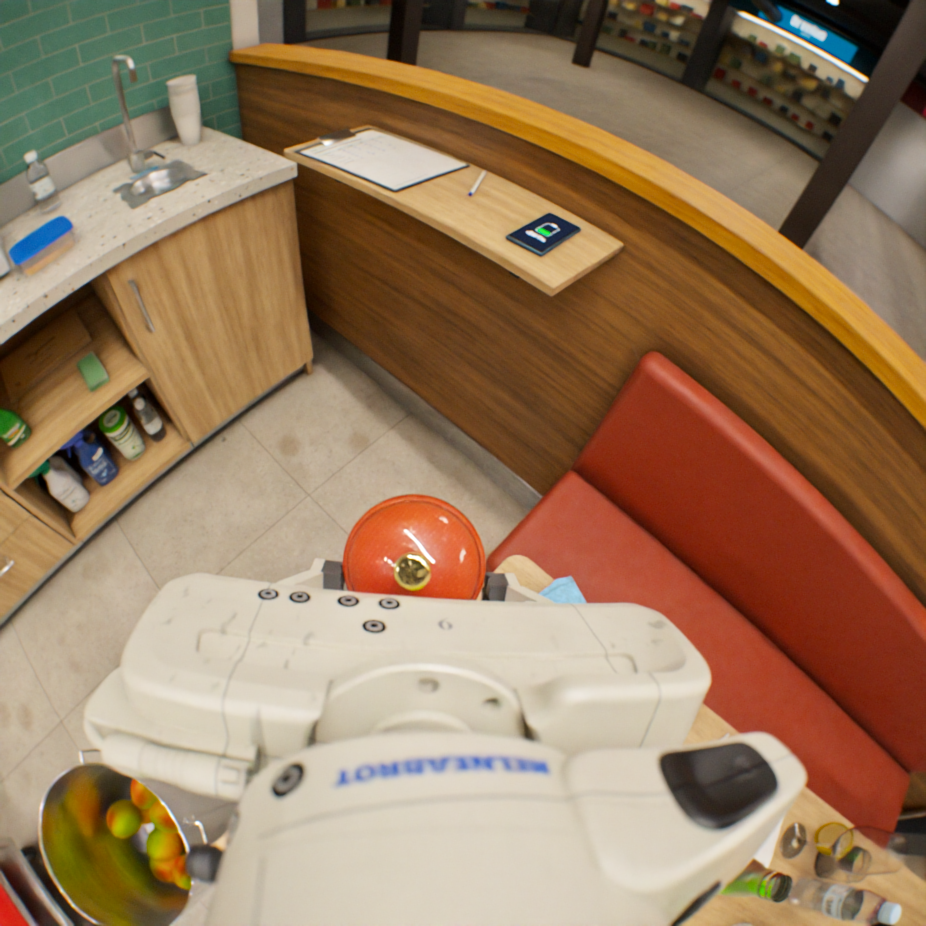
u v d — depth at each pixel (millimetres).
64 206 825
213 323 1163
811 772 822
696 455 867
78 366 1020
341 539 1451
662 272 745
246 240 1054
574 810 62
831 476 726
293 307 1390
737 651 975
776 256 575
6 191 719
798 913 431
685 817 64
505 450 1484
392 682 112
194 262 969
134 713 100
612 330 915
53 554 1095
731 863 63
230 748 99
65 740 947
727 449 801
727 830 60
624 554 1065
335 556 1421
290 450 1576
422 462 1629
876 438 610
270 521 1441
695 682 120
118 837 747
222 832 754
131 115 885
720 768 77
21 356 1004
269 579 1349
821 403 665
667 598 1023
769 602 945
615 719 114
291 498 1491
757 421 794
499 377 1271
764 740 85
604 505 1122
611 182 686
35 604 1126
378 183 745
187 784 86
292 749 105
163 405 1336
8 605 995
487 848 50
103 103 784
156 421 1309
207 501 1435
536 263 673
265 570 1360
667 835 58
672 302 773
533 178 782
